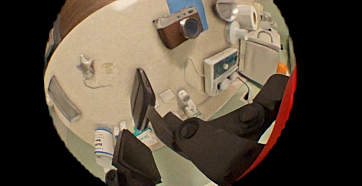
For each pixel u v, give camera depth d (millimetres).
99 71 226
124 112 318
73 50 161
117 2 173
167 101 386
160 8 229
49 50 286
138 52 259
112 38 210
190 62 354
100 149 187
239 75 568
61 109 165
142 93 161
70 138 385
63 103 173
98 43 197
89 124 263
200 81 425
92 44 189
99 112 270
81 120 238
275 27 543
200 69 393
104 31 192
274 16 434
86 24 156
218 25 341
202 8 278
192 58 350
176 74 348
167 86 353
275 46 218
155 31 254
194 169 235
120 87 275
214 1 283
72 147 270
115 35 211
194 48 336
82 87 212
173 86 366
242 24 365
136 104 191
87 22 156
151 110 59
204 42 345
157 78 321
